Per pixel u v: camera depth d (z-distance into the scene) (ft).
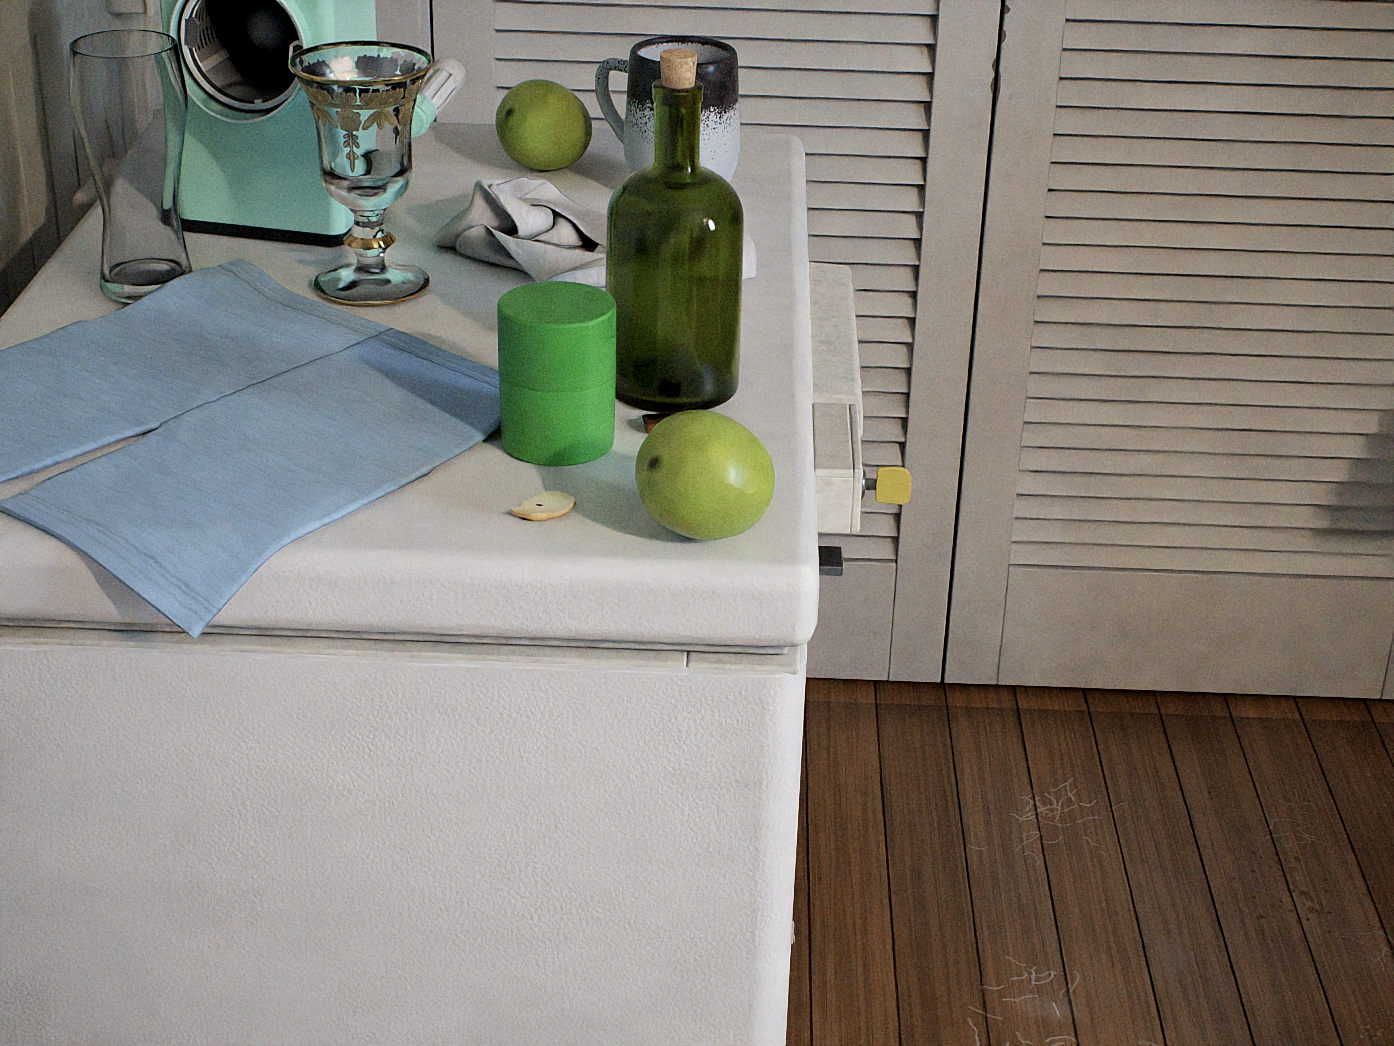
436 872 3.860
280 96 4.667
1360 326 7.712
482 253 4.725
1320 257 7.630
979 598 8.241
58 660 3.676
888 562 8.192
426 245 4.839
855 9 7.231
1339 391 7.855
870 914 7.211
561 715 3.699
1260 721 8.314
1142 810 7.777
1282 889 7.387
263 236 4.827
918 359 7.792
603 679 3.663
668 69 3.882
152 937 3.947
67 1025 4.049
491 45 7.305
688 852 3.824
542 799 3.781
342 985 3.986
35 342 4.270
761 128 7.474
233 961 3.967
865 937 7.104
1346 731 8.268
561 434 3.849
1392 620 8.236
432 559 3.586
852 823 7.661
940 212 7.533
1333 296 7.669
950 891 7.332
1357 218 7.531
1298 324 7.715
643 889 3.865
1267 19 7.215
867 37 7.277
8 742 3.757
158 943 3.953
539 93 5.165
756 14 7.291
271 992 3.998
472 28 7.280
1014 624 8.291
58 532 3.591
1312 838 7.652
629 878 3.854
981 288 7.659
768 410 4.117
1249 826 7.705
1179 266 7.630
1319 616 8.237
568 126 5.174
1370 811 7.807
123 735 3.743
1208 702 8.423
